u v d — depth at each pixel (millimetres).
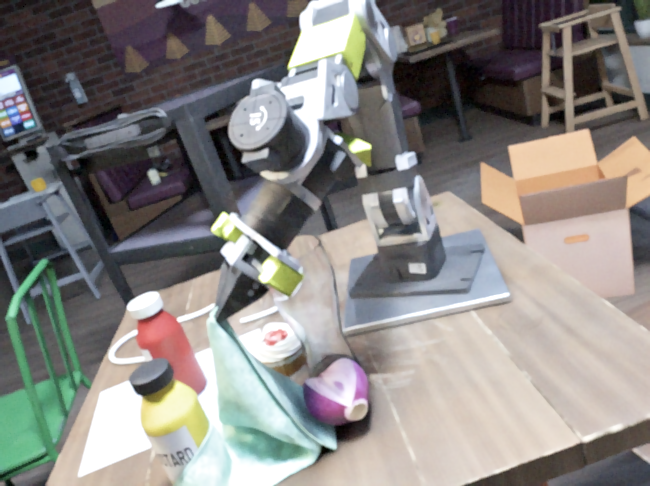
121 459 629
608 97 3744
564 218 1761
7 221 3289
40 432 1233
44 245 5140
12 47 4526
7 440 1331
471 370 583
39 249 5149
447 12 4777
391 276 769
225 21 4622
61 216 3580
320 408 535
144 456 621
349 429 558
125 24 4552
